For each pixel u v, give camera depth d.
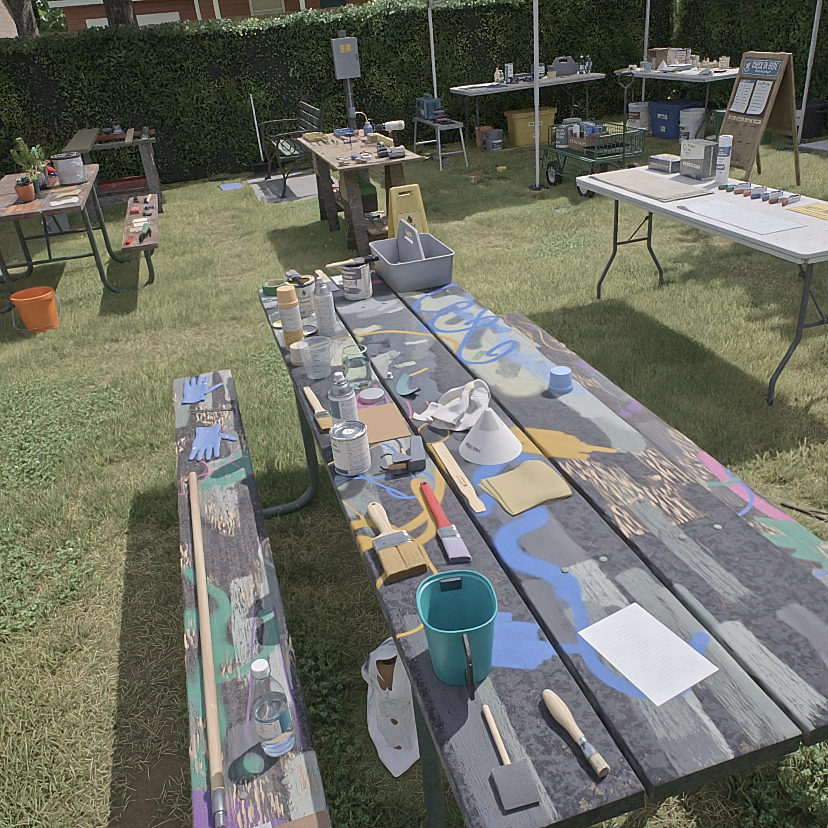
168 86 9.113
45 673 2.296
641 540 1.453
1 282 6.197
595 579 1.368
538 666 1.202
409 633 1.290
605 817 1.007
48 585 2.710
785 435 3.085
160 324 4.946
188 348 4.593
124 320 5.055
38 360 4.573
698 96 10.623
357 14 9.473
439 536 1.503
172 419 3.675
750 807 1.733
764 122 6.288
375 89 9.917
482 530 1.533
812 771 1.798
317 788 1.396
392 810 1.822
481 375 2.157
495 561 1.436
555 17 10.197
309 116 8.469
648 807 1.774
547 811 0.990
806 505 2.729
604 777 1.025
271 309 2.815
